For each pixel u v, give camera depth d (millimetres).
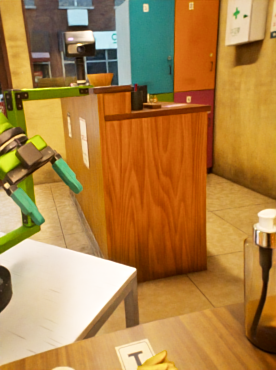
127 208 1651
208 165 3594
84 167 2111
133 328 470
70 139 2660
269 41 2687
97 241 1951
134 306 836
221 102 3354
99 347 443
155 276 1780
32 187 896
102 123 1521
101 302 717
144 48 3137
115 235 1667
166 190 1683
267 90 2746
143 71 3183
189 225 1763
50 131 3550
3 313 712
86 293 750
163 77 3246
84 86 1024
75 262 878
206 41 3275
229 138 3290
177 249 1778
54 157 602
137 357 424
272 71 2680
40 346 619
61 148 3621
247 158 3067
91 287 770
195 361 417
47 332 649
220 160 3483
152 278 1778
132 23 3060
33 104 3446
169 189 1686
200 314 490
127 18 3092
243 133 3080
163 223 1722
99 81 1639
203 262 1836
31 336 643
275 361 417
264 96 2783
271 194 2838
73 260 889
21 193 553
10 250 972
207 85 3381
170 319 483
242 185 3186
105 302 717
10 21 3235
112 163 1577
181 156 1661
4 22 3225
